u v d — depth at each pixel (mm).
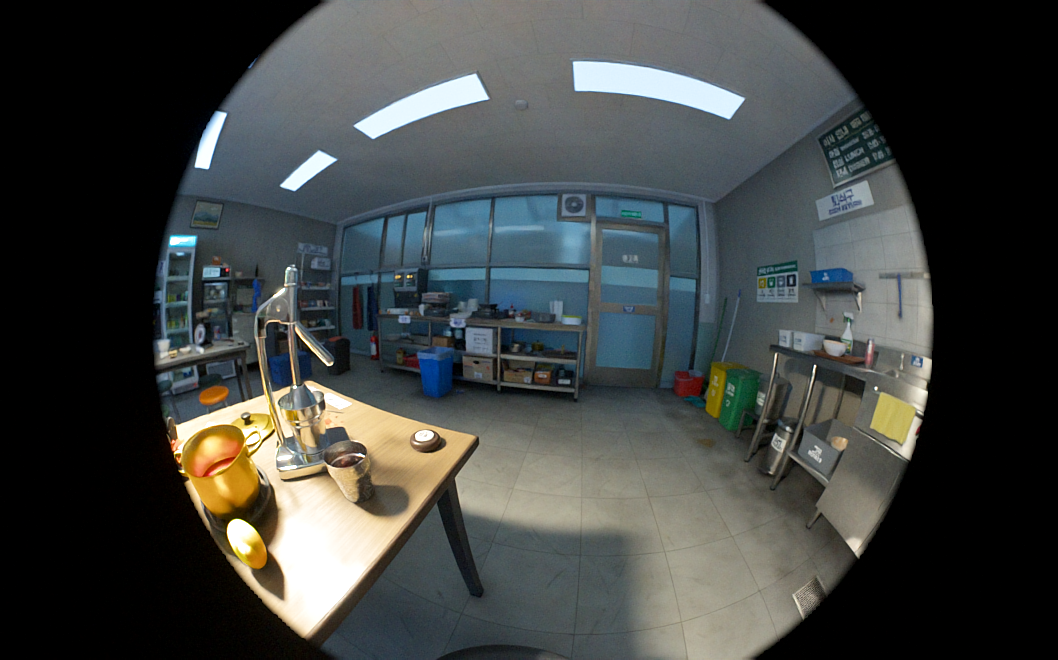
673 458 1389
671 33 460
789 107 490
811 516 378
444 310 2636
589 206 2855
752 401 1549
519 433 1800
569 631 326
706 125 1221
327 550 109
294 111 572
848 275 576
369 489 233
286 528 93
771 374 1080
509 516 941
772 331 1601
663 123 1393
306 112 685
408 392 2362
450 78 994
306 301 2884
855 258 520
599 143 1896
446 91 1120
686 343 3691
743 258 2070
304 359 2089
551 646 259
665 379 3134
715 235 2599
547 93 1258
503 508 993
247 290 1673
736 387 1610
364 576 104
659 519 863
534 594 503
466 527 828
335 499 197
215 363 862
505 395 2593
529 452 1543
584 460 1459
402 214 3294
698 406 2218
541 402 2457
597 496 1100
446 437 451
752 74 453
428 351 2503
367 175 2154
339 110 903
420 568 531
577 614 403
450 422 1860
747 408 1462
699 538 664
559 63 932
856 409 467
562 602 465
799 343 855
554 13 489
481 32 616
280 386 1626
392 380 2647
